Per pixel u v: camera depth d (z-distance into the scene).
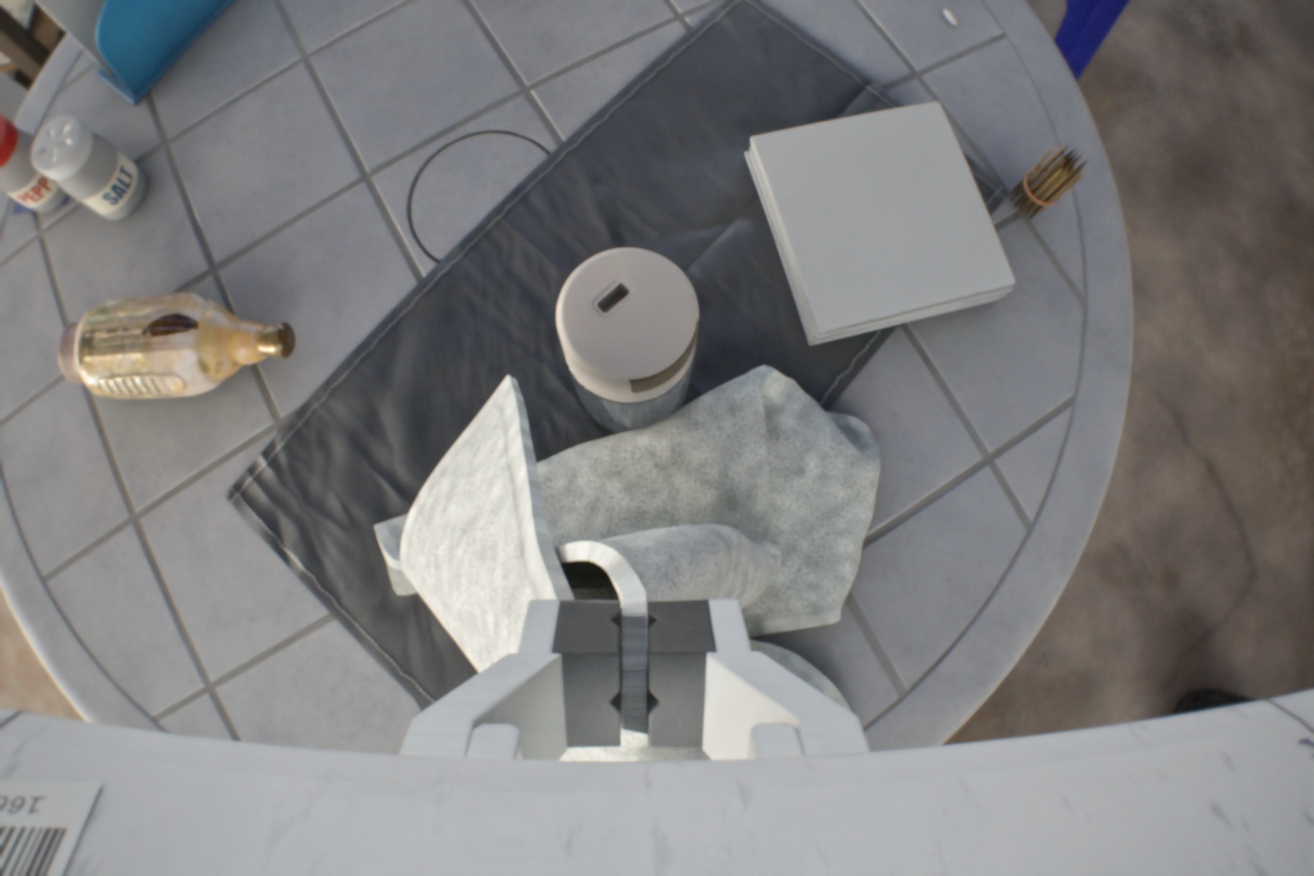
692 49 0.458
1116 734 0.075
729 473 0.372
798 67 0.457
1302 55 1.285
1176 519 1.115
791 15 0.465
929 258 0.407
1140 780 0.068
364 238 0.438
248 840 0.062
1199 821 0.061
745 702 0.101
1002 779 0.070
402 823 0.066
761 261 0.433
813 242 0.408
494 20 0.464
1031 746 0.075
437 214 0.440
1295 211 1.216
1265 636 1.079
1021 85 0.458
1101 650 1.080
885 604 0.402
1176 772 0.068
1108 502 1.120
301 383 0.422
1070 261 0.437
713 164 0.444
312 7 0.469
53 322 0.430
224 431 0.418
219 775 0.069
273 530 0.407
